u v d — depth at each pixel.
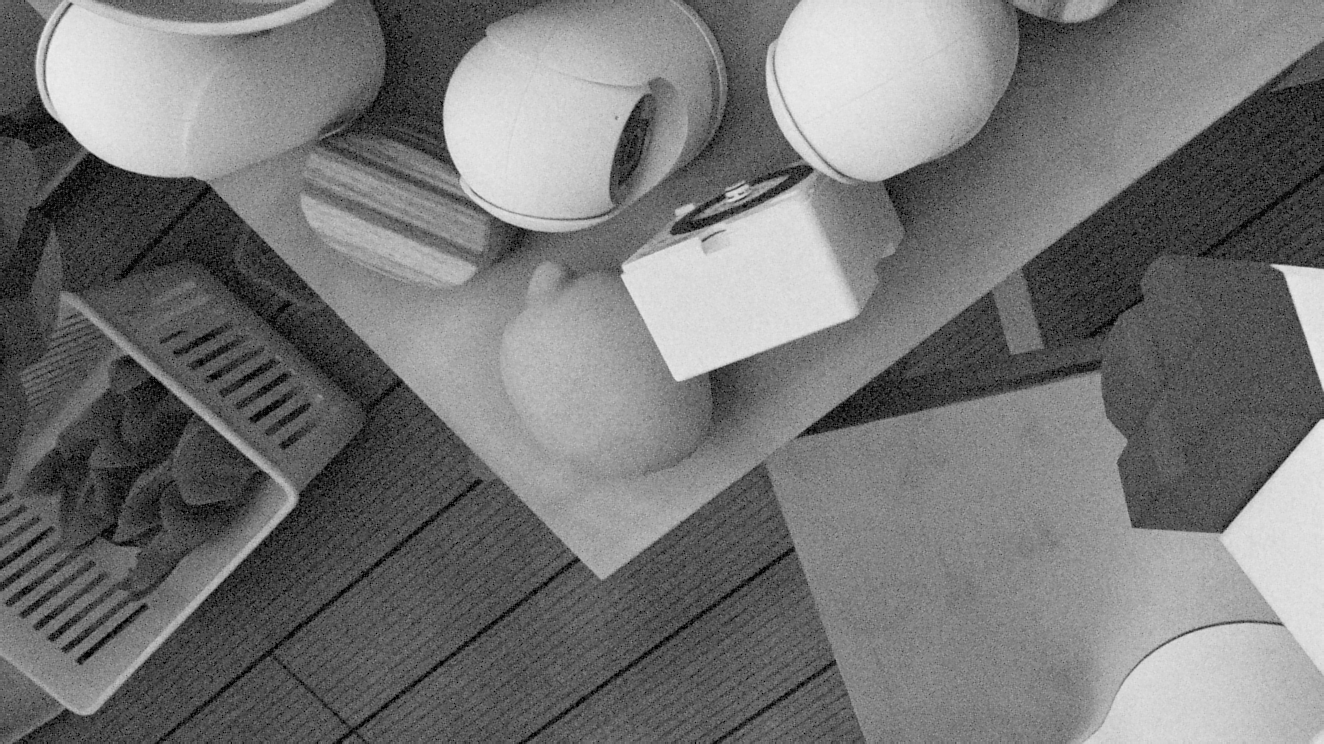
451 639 1.741
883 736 0.736
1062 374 0.656
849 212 0.510
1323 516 0.109
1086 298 1.488
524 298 0.607
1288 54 0.535
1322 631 0.113
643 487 0.635
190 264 1.572
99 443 1.569
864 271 0.503
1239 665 0.665
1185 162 1.424
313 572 1.727
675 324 0.491
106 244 1.594
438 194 0.554
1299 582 0.113
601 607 1.699
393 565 1.710
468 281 0.568
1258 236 1.443
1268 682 0.655
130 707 1.837
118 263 1.601
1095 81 0.546
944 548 0.691
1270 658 0.668
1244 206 1.434
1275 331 0.110
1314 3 0.527
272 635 1.769
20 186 0.090
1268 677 0.658
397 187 0.555
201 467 1.538
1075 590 0.691
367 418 1.639
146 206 1.571
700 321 0.490
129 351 1.408
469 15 0.564
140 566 1.601
